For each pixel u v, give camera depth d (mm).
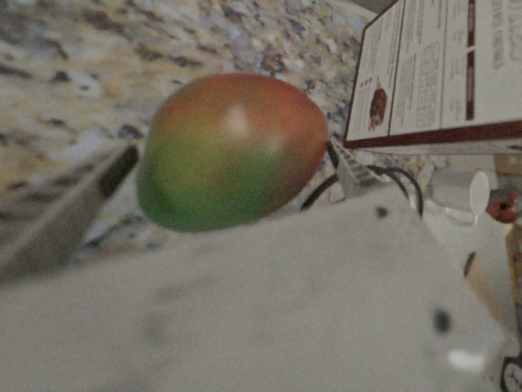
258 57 182
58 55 111
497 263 582
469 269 433
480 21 129
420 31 176
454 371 51
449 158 428
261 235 63
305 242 66
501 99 106
